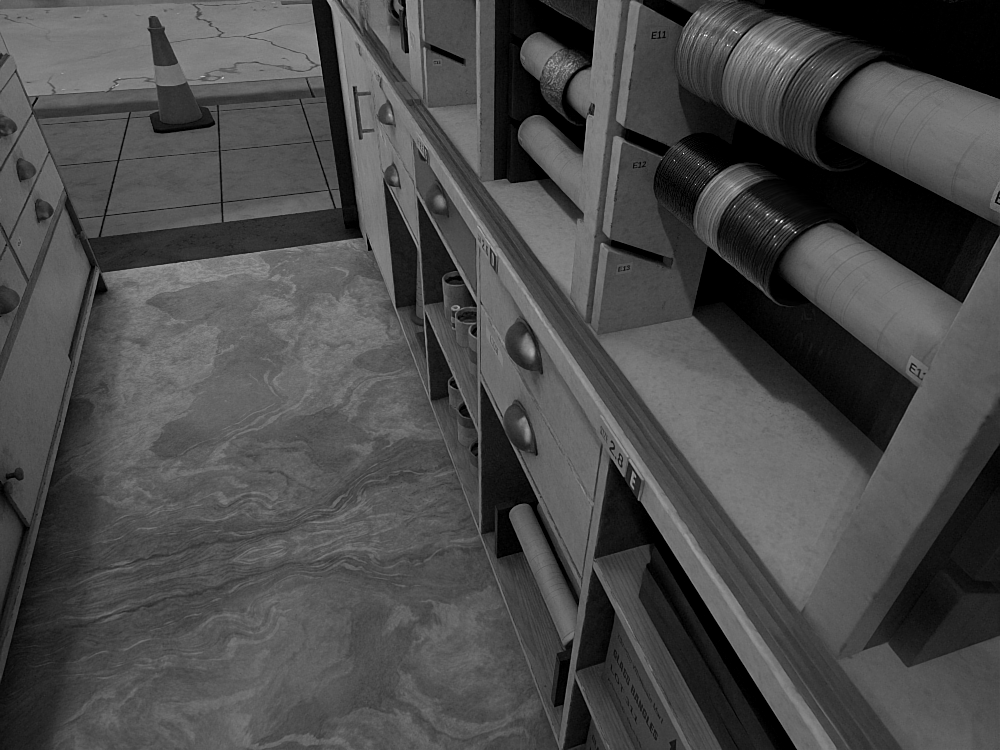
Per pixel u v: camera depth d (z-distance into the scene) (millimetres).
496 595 1461
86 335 2167
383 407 1921
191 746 1222
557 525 913
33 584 1472
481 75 858
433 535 1581
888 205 501
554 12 824
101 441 1805
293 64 4521
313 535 1577
